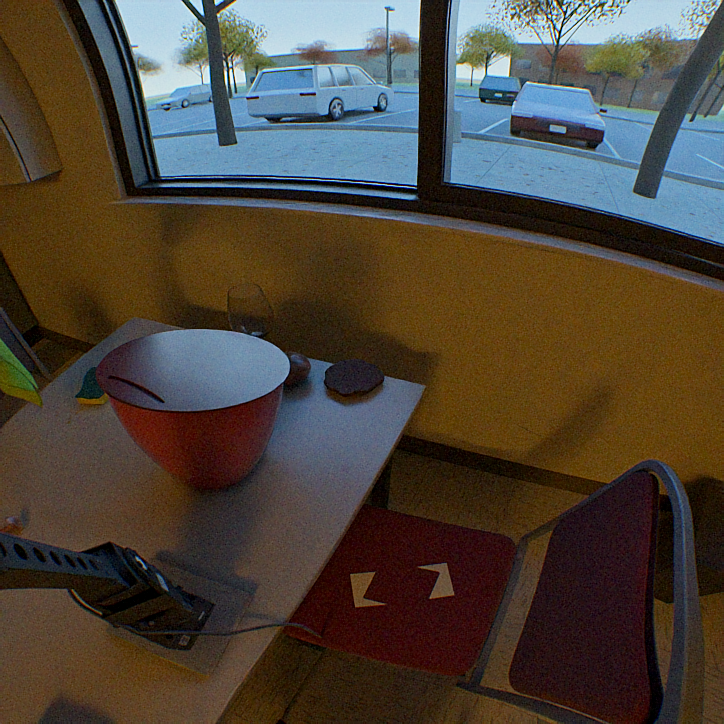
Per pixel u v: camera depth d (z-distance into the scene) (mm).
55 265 1612
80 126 985
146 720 380
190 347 634
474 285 973
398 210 922
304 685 903
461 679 899
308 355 1399
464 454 1481
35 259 1650
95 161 1079
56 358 2085
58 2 739
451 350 1151
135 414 499
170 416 492
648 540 448
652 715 311
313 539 610
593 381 1032
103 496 662
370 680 914
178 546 594
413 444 1552
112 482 686
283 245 1095
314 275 1136
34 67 875
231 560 579
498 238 820
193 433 515
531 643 528
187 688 409
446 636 669
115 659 433
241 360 613
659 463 522
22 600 488
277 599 529
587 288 856
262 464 723
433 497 1427
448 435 1438
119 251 1369
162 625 406
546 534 1275
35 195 1307
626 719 315
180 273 1334
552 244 786
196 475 600
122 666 426
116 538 597
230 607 501
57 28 773
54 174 1183
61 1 743
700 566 810
